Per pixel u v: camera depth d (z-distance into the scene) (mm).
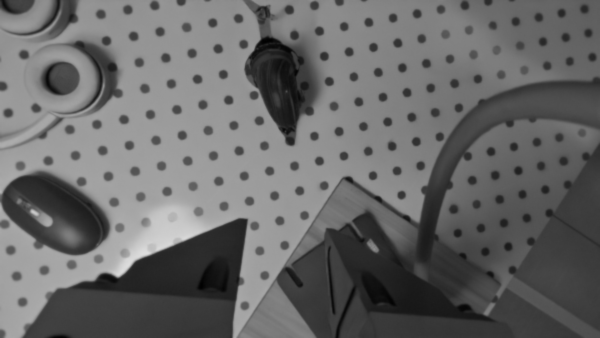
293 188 391
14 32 343
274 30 385
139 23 375
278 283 372
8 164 369
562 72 410
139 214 379
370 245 378
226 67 383
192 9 379
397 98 397
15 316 372
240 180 386
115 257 378
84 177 374
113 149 376
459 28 400
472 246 407
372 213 388
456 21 400
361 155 395
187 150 381
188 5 378
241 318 389
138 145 378
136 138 377
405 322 90
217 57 382
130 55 375
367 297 100
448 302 105
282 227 391
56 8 350
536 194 411
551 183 412
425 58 398
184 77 380
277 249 391
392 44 395
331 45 390
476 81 403
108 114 375
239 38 383
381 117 396
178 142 381
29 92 338
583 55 411
